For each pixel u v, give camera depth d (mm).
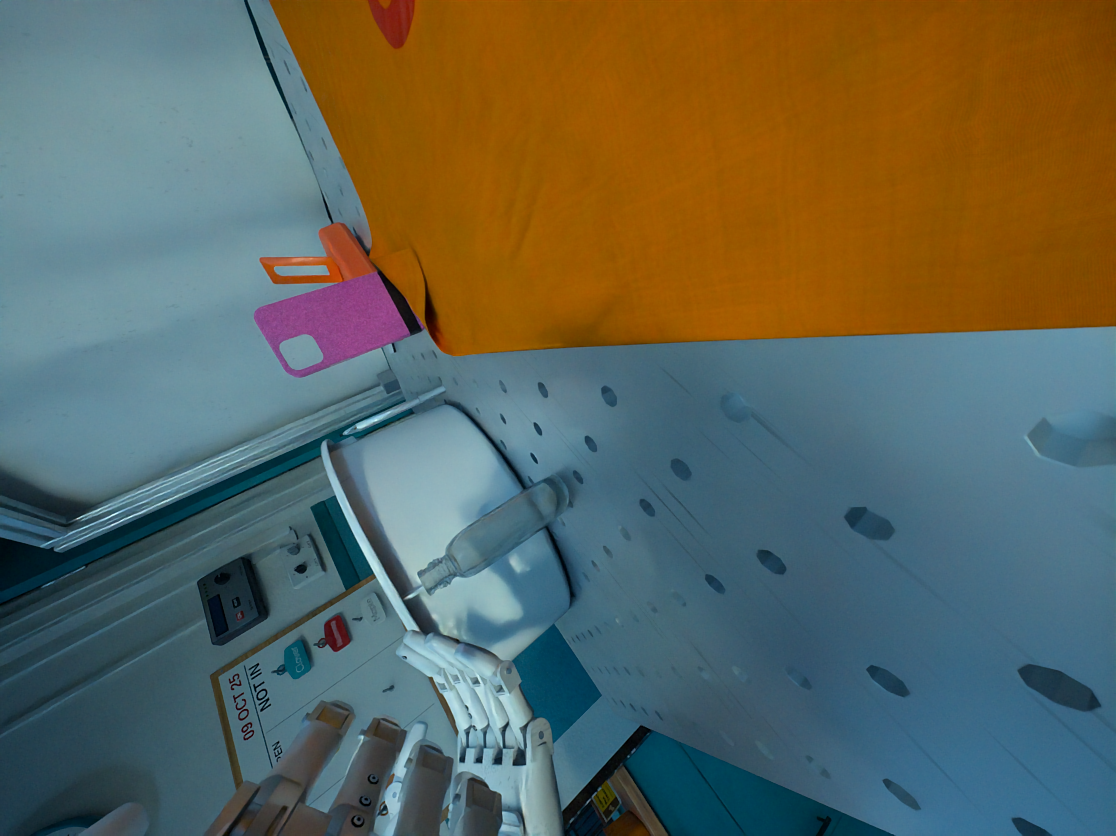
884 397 95
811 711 182
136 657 1039
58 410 578
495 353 297
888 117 71
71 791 893
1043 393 73
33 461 602
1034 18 55
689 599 229
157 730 967
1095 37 52
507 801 196
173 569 1146
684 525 196
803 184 86
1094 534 76
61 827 834
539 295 200
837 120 77
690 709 320
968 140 65
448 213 242
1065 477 76
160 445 701
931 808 149
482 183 194
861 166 77
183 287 554
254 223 552
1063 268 63
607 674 528
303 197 556
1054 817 111
